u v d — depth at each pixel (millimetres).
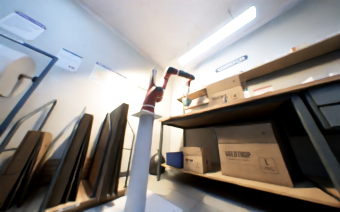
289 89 581
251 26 1596
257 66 1138
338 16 972
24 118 517
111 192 666
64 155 589
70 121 996
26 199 570
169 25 1630
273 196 805
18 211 470
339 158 739
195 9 1417
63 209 523
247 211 626
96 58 1353
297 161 847
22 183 549
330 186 573
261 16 1462
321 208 634
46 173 778
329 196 462
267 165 674
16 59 570
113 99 1418
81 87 1141
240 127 844
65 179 582
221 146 924
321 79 501
